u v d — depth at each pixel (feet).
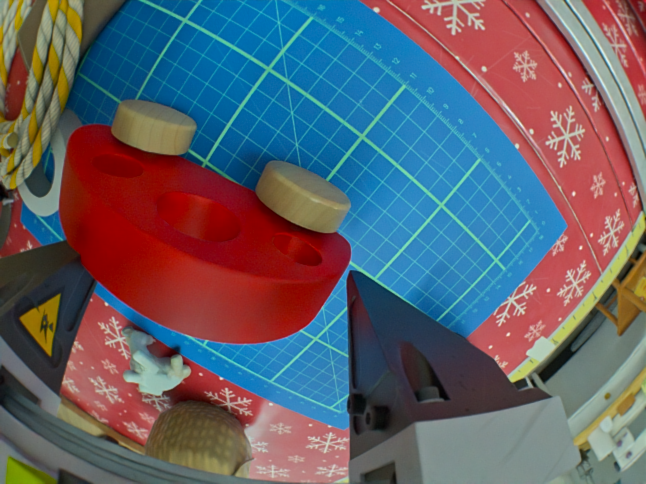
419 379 0.198
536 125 0.400
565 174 0.432
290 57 0.364
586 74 0.346
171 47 0.345
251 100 0.388
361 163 0.427
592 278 0.531
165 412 0.596
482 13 0.328
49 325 0.178
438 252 0.486
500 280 0.512
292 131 0.407
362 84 0.381
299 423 0.688
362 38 0.353
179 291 0.225
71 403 0.739
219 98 0.384
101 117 0.380
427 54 0.359
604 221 0.470
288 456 0.775
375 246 0.480
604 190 0.441
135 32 0.326
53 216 0.446
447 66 0.371
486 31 0.341
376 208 0.455
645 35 0.249
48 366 0.169
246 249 0.265
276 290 0.254
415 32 0.352
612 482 1.768
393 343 0.220
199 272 0.220
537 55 0.347
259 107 0.392
